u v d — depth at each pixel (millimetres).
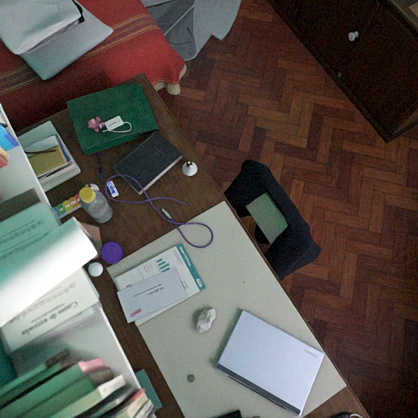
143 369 1272
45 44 1858
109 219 1458
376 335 2034
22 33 1695
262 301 1364
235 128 2430
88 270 1354
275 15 2736
